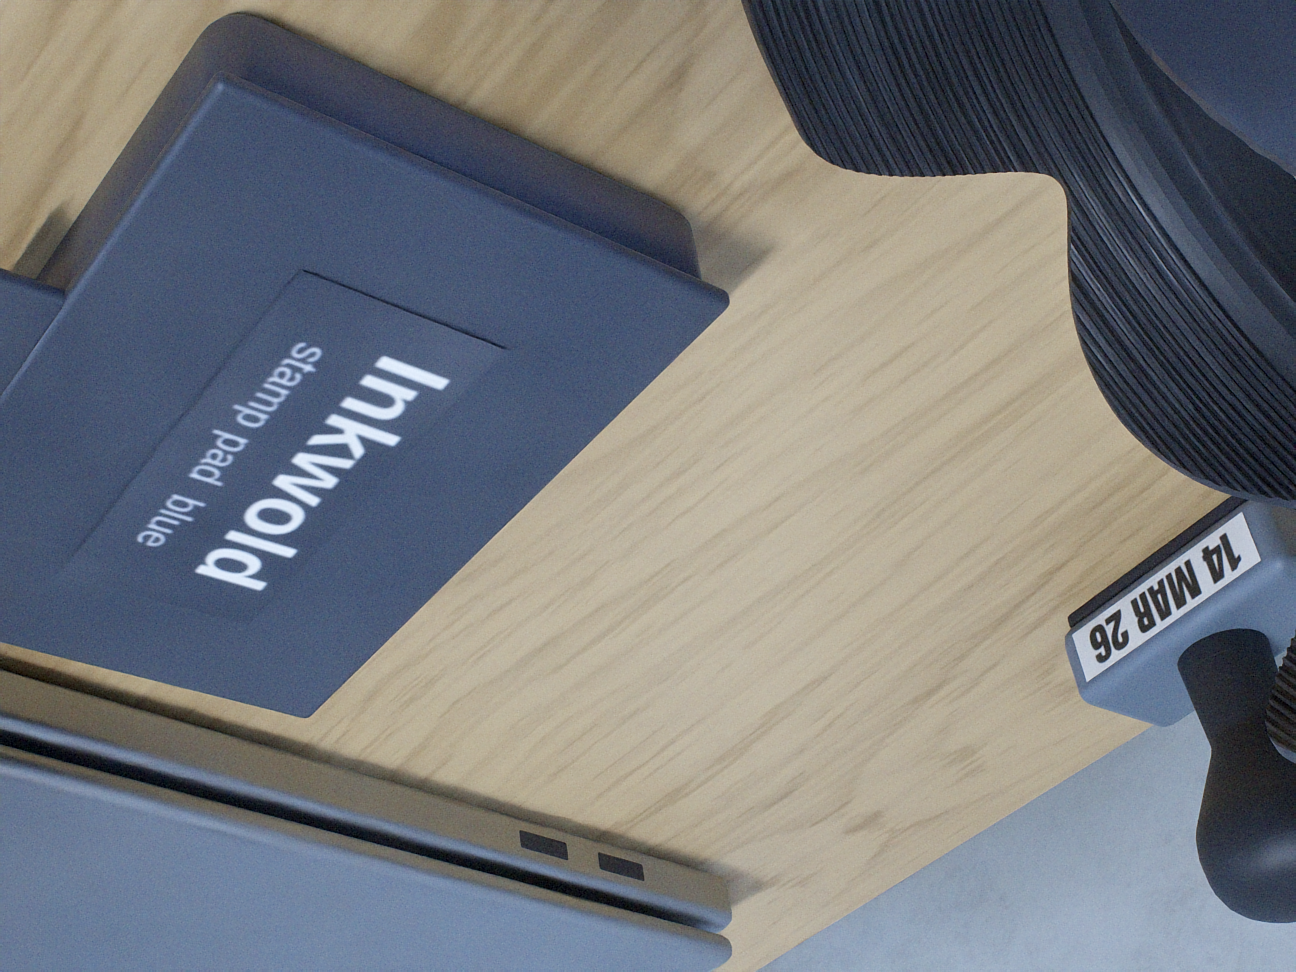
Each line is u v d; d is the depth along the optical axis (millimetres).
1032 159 256
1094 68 250
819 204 271
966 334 297
